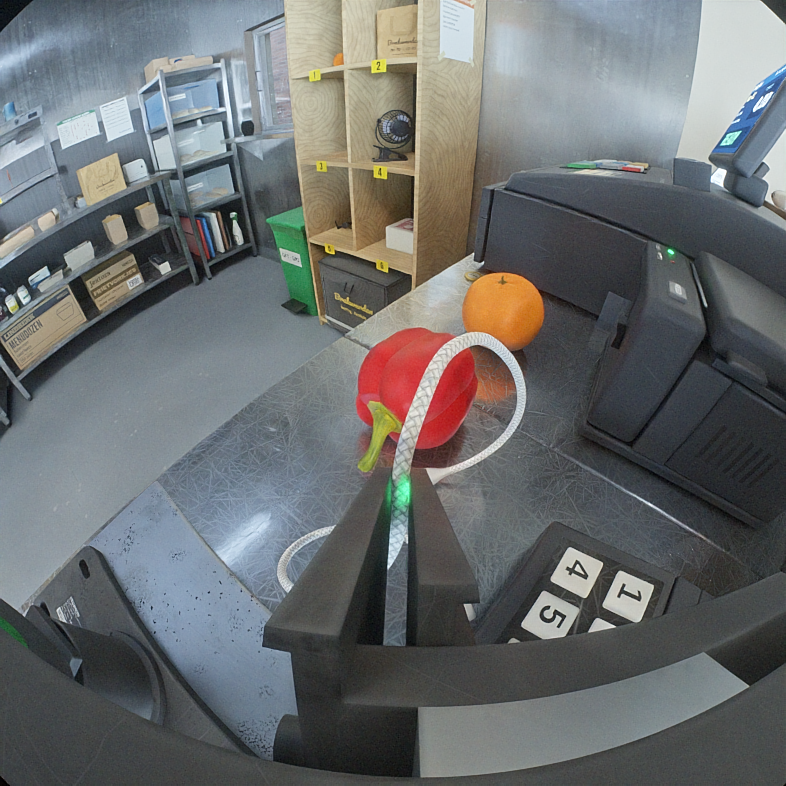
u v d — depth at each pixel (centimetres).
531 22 66.0
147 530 18.5
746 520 17.9
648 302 16.1
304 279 177.7
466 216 133.5
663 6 36.8
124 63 119.1
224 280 233.2
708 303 16.4
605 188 27.3
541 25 65.2
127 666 10.4
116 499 114.5
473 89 91.7
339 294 156.9
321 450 24.5
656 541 19.0
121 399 152.6
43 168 121.5
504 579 18.3
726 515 19.4
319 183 137.6
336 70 84.7
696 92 51.4
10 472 115.8
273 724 11.9
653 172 34.1
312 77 90.7
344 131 129.9
